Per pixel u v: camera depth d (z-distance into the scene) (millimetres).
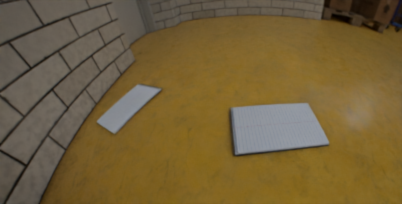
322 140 362
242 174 325
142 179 318
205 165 338
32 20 193
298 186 306
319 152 351
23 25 176
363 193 287
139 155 356
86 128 430
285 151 355
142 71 644
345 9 1317
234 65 606
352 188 296
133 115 449
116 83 604
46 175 293
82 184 304
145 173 327
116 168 334
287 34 903
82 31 370
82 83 426
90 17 385
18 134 213
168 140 381
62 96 346
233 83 521
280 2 1263
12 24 151
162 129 405
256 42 784
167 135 391
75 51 364
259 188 306
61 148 354
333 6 1318
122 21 852
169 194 299
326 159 340
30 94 237
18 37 173
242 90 495
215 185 311
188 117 428
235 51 702
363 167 323
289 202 287
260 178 319
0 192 163
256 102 457
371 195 282
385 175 307
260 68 586
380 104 468
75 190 293
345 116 424
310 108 430
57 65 307
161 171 330
